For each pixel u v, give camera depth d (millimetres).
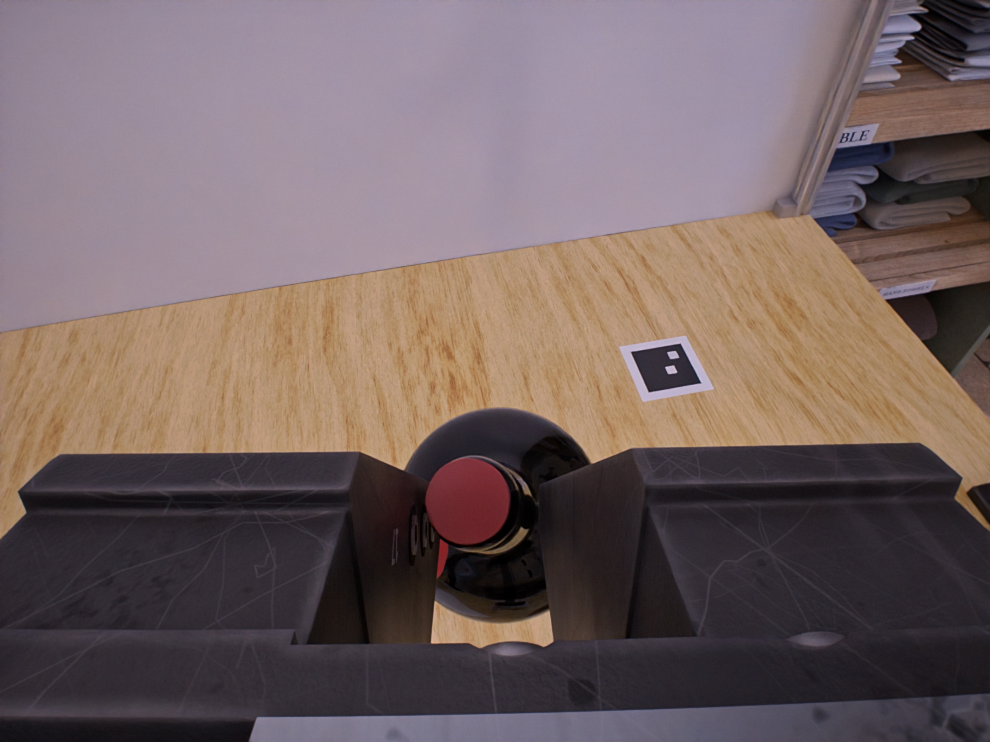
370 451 530
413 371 588
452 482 91
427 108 558
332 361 600
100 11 449
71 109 496
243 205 593
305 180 587
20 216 554
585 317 627
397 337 618
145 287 639
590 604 71
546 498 122
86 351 620
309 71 513
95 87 487
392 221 641
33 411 572
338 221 628
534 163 623
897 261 1179
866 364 574
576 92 575
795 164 690
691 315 624
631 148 632
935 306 1438
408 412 556
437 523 89
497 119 580
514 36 526
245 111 527
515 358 594
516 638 426
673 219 715
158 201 572
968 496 480
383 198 619
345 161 581
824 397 551
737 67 587
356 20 491
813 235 701
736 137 647
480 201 644
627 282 659
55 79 477
